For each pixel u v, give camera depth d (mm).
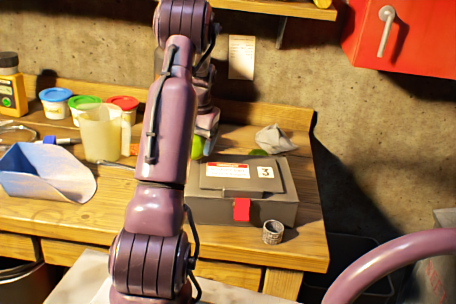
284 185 950
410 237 381
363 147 1429
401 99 1332
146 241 460
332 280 1696
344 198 1541
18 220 890
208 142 909
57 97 1261
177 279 458
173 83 488
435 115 1350
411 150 1420
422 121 1364
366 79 1309
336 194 1536
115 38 1309
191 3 512
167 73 493
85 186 1006
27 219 890
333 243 1609
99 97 1390
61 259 999
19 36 1330
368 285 387
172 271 450
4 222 897
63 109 1285
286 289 983
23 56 1364
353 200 1543
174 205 467
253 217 921
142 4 1250
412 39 1003
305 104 1367
